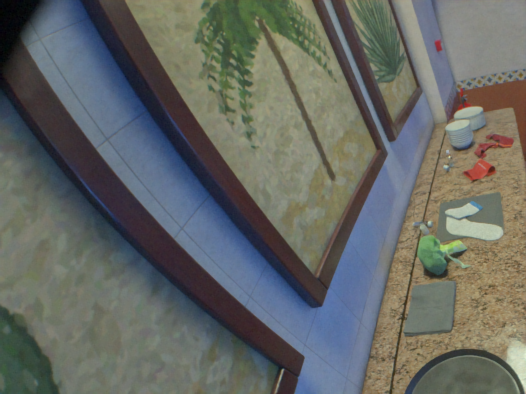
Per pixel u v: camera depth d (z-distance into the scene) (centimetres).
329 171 82.1
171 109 31.2
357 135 98.4
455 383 88.5
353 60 97.1
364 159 103.4
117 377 25.6
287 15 56.0
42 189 14.4
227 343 46.5
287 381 58.9
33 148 11.9
